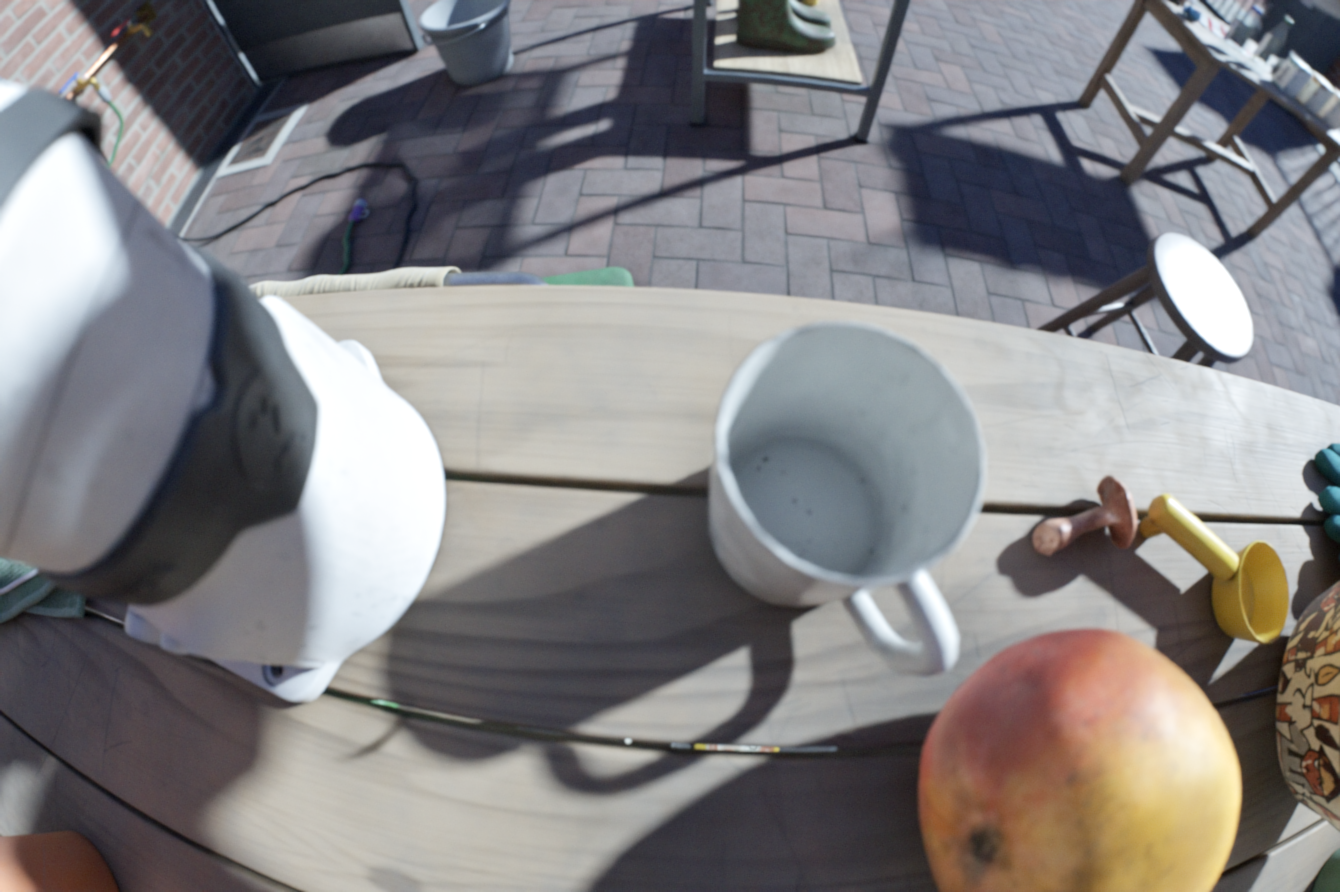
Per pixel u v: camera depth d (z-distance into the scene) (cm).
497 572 23.8
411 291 28.7
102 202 7.4
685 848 20.0
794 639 22.8
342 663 22.4
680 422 26.0
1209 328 69.9
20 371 5.9
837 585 14.6
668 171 135.3
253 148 150.4
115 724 20.4
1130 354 27.4
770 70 123.3
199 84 134.2
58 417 7.1
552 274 124.7
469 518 24.6
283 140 149.5
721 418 15.6
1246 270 132.9
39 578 21.9
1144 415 26.1
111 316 8.0
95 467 8.4
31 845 13.1
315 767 20.7
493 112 146.5
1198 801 9.6
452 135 143.5
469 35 131.8
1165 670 13.0
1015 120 148.7
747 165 136.2
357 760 21.0
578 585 23.6
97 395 8.0
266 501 14.1
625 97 146.9
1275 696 20.2
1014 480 24.9
